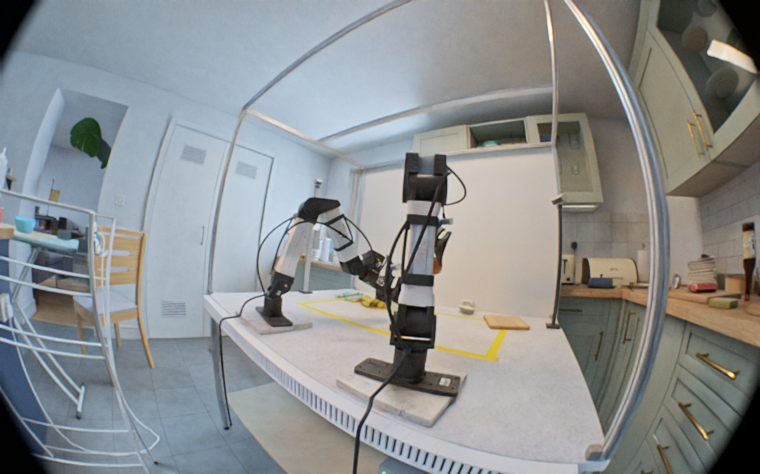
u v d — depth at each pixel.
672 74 0.267
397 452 0.231
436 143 1.889
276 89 1.639
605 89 0.958
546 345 0.553
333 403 0.311
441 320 0.914
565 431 0.181
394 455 0.232
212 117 1.815
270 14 0.885
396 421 0.274
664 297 0.112
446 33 1.012
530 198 1.036
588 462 0.104
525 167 1.065
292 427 0.729
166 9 0.580
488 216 1.162
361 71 1.442
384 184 1.601
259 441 0.588
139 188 1.312
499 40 0.962
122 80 0.954
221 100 1.703
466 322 0.885
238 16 0.845
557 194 0.945
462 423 0.260
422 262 0.416
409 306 0.418
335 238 0.778
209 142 1.831
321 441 0.676
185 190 1.681
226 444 0.652
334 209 0.770
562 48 0.832
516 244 1.054
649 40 0.308
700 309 0.161
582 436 0.155
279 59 1.289
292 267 0.695
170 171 1.544
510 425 0.235
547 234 0.964
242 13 0.830
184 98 1.534
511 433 0.215
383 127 2.231
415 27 1.005
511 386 0.354
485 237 1.157
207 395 0.976
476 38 0.998
